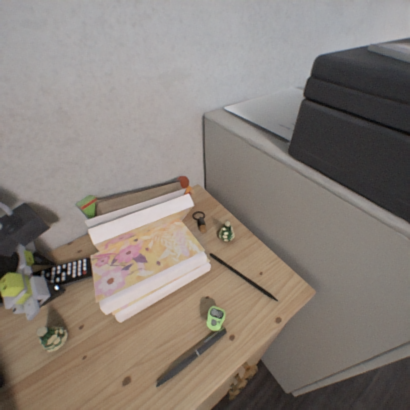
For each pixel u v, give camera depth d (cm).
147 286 38.8
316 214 40.1
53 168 43.4
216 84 54.7
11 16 29.2
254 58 57.0
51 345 35.9
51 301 43.5
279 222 49.7
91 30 35.1
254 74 60.0
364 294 38.9
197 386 34.4
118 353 37.4
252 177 50.7
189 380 34.9
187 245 43.8
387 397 93.4
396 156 27.3
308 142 36.4
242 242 54.0
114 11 35.5
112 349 37.8
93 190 51.3
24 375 35.1
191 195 66.0
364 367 47.6
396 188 28.8
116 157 50.0
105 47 37.4
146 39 40.4
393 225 30.1
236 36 50.5
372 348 42.8
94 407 32.5
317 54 70.6
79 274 45.6
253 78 60.6
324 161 35.5
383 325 38.4
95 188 51.3
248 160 49.3
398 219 30.2
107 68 39.3
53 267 46.5
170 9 39.9
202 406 52.1
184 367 35.4
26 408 32.2
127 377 35.1
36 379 34.8
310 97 32.9
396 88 24.5
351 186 33.6
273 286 46.0
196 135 60.2
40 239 50.2
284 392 94.7
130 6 36.3
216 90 55.7
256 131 48.4
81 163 46.1
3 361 36.3
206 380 34.9
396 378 98.1
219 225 57.8
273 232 53.1
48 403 32.7
